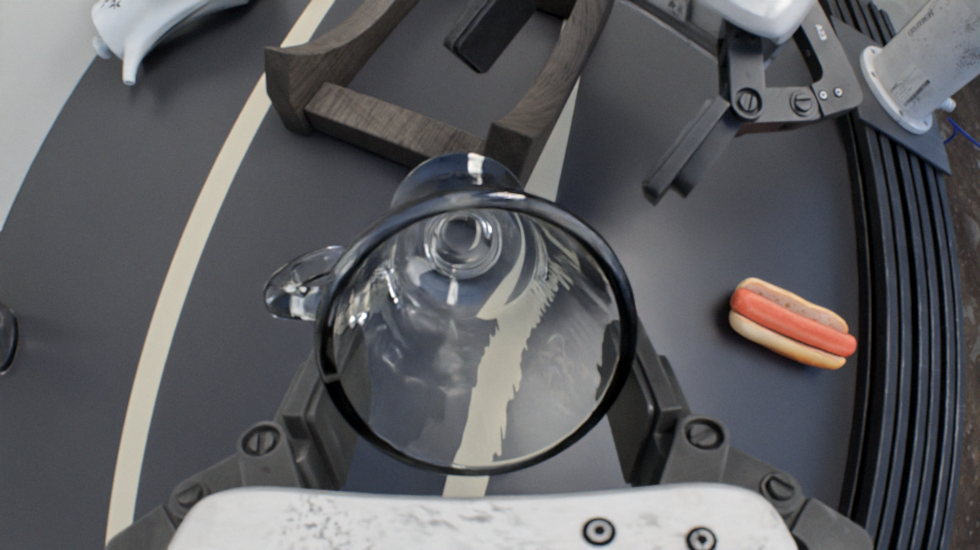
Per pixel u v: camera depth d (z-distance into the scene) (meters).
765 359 0.317
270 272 0.320
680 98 0.384
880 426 0.265
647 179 0.134
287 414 0.091
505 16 0.158
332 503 0.059
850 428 0.301
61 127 0.357
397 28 0.394
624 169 0.357
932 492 0.251
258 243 0.326
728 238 0.345
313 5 0.403
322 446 0.097
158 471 0.270
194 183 0.340
